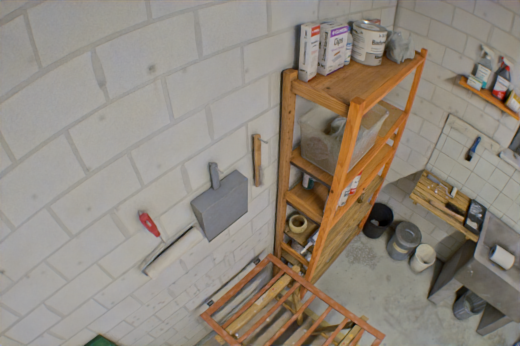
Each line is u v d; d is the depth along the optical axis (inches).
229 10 25.76
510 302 46.21
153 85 24.38
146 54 22.03
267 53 33.54
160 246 37.22
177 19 22.24
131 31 19.69
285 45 35.15
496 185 57.54
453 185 69.93
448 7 45.67
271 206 57.52
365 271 87.40
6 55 12.11
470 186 65.12
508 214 56.89
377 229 90.88
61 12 14.03
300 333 73.64
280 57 35.76
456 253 77.05
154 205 32.51
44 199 20.28
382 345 67.92
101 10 16.53
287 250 67.41
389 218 94.29
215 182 37.70
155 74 23.90
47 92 16.56
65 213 22.86
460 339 63.02
